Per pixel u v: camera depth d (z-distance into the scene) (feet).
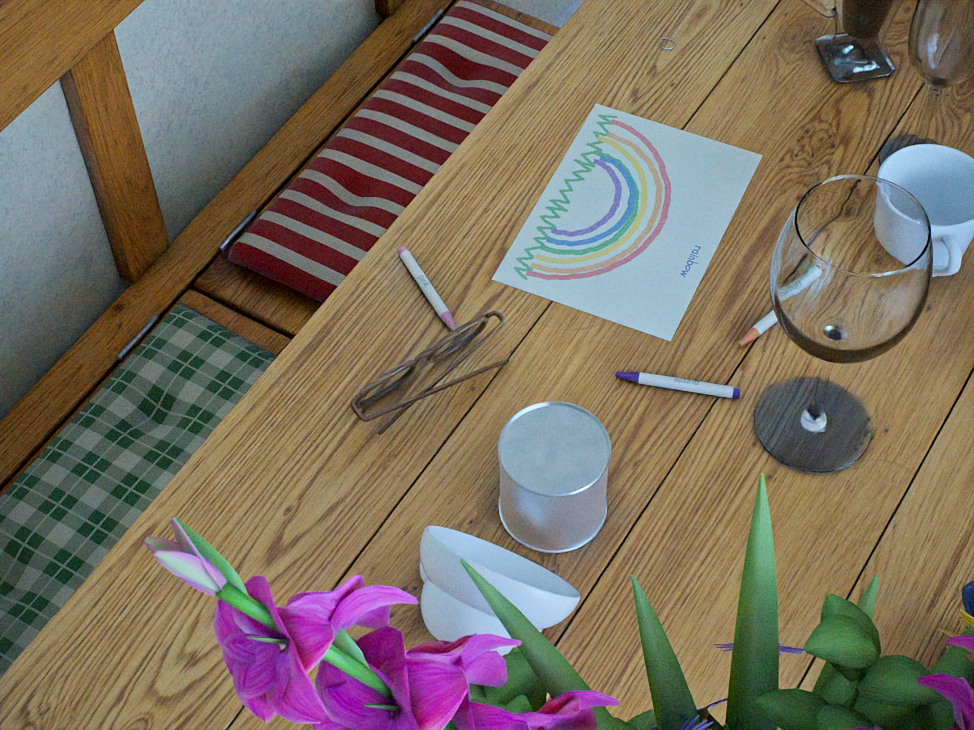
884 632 3.595
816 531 3.748
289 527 3.775
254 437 3.925
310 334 4.107
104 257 5.411
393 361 4.053
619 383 4.003
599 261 4.232
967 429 3.908
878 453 3.872
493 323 4.119
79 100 4.830
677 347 4.066
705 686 3.525
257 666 1.611
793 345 4.064
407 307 4.153
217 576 1.532
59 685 3.549
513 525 3.711
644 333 4.093
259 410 3.971
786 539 3.737
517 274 4.210
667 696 2.251
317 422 3.948
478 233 4.296
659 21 4.768
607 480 3.838
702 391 3.965
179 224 5.727
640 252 4.248
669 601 3.648
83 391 5.250
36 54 4.539
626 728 2.301
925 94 4.575
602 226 4.303
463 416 3.956
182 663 3.576
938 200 4.185
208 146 5.676
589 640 3.594
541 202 4.356
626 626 3.613
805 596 3.650
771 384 3.995
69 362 5.319
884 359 4.034
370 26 6.317
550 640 3.595
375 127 5.737
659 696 2.239
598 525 3.740
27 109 4.747
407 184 5.568
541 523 3.631
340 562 3.719
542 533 3.664
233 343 5.213
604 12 4.794
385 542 3.748
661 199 4.356
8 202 4.853
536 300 4.160
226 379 5.110
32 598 4.655
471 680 1.874
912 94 4.576
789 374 4.012
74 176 5.080
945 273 3.961
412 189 5.554
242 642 1.615
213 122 5.638
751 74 4.632
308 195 5.566
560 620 3.437
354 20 6.189
